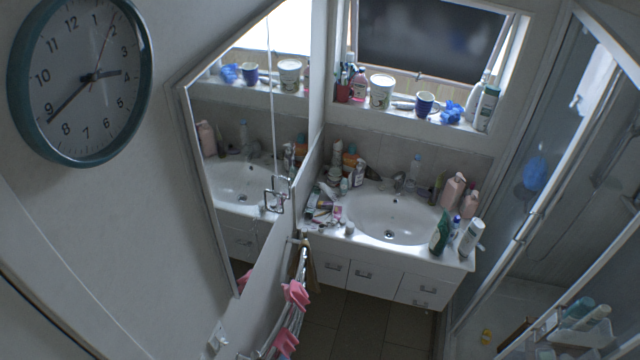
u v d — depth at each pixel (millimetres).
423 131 1770
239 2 728
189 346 852
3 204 301
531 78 1405
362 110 1780
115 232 516
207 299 916
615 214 1700
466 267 1631
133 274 580
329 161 2078
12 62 276
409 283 1860
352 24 1720
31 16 280
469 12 1460
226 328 1102
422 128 1760
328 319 2270
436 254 1665
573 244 1948
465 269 1632
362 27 1736
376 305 2345
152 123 554
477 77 1790
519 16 1351
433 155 1838
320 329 2219
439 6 1486
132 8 396
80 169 421
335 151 1938
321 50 1519
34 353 375
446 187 1816
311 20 1273
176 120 615
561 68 1319
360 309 2324
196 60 628
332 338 2178
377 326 2238
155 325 677
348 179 1906
